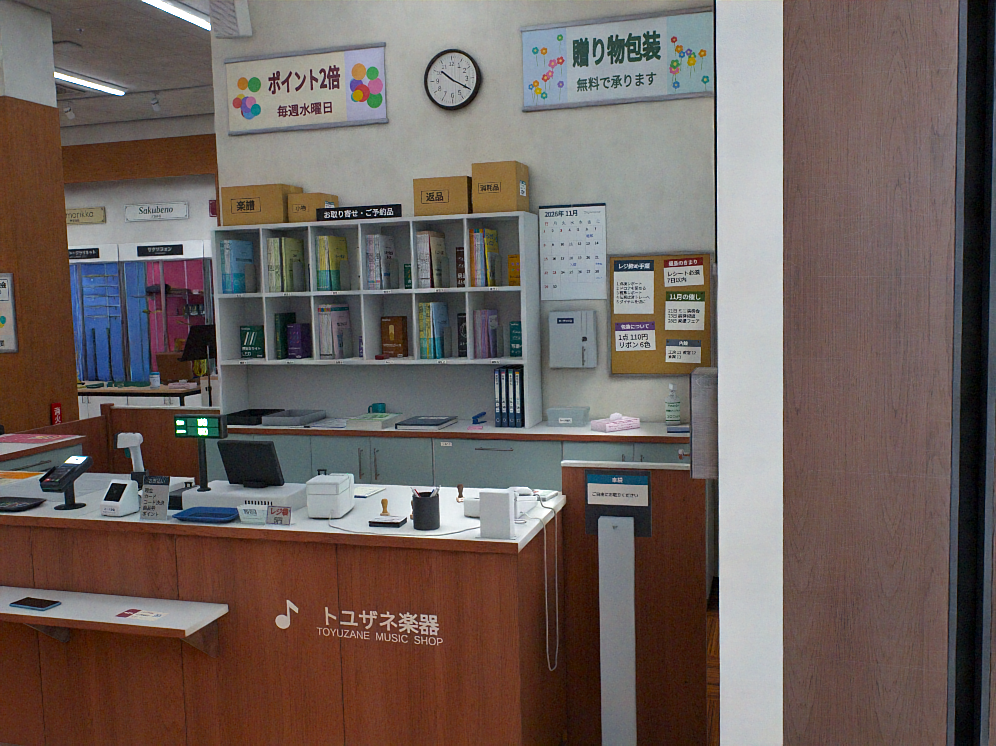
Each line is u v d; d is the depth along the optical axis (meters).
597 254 4.965
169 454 5.813
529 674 2.779
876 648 1.774
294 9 5.336
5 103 6.443
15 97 6.533
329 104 5.318
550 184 5.009
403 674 2.791
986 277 1.687
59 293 6.919
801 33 1.712
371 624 2.806
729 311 1.794
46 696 3.186
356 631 2.823
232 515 2.997
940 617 1.737
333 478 2.972
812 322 1.753
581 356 4.960
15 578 3.177
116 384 9.281
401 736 2.813
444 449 4.837
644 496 2.765
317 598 2.851
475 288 4.876
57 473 3.167
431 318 5.006
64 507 3.173
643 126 4.842
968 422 1.749
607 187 4.924
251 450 3.145
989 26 1.663
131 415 5.866
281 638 2.900
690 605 3.102
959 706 1.800
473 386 5.224
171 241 10.838
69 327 7.016
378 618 2.798
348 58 5.260
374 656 2.813
